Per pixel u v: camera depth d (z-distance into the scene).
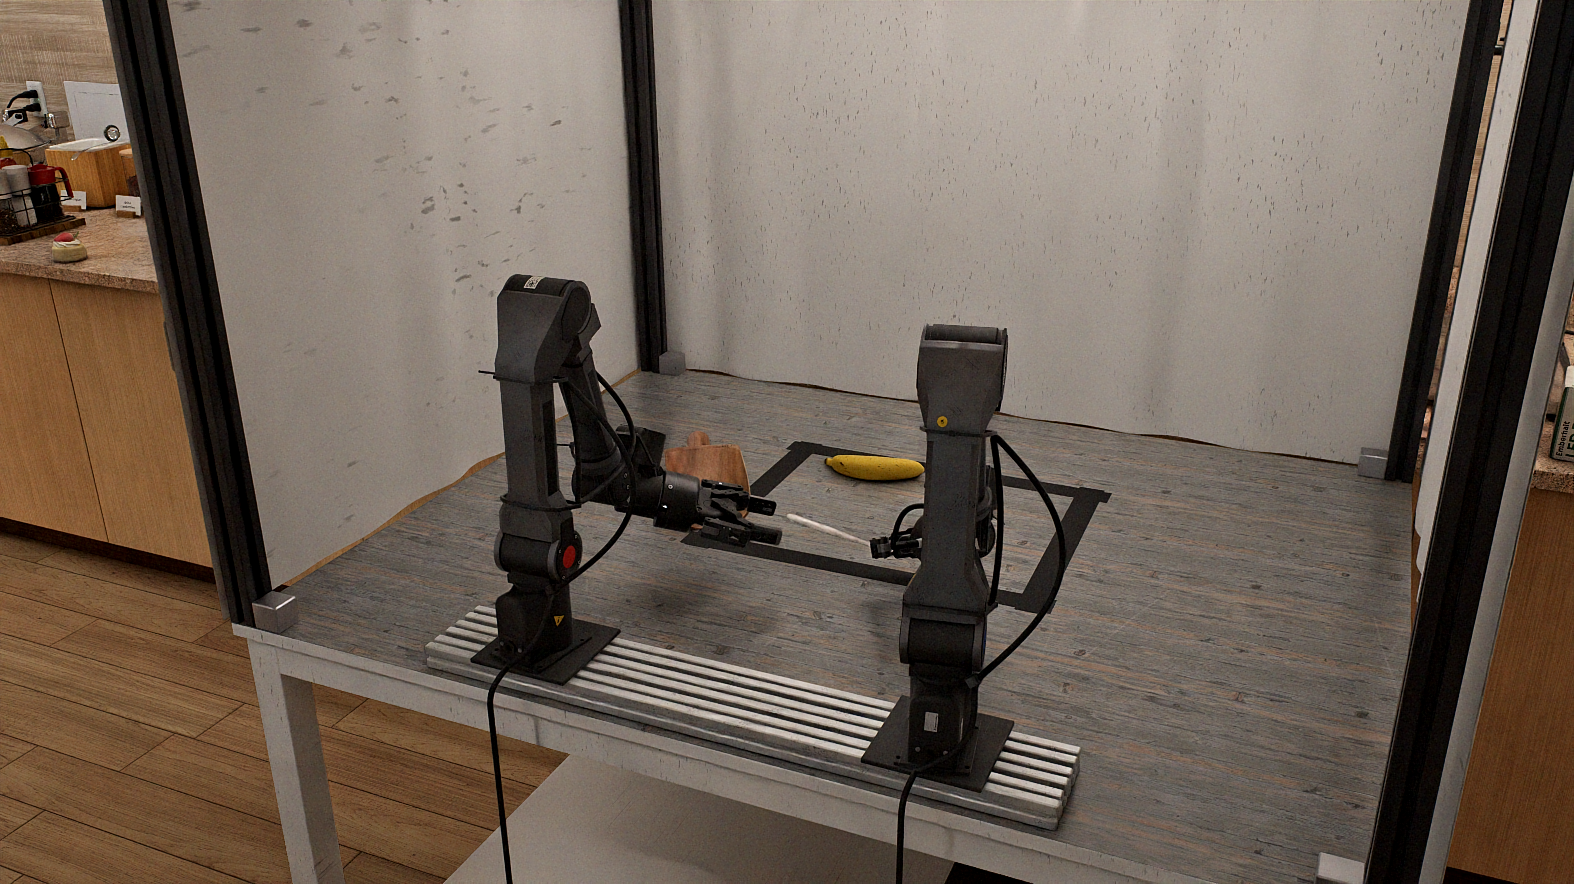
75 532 3.681
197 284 1.505
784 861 2.227
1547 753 2.239
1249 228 2.058
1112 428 2.262
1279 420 2.145
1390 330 2.027
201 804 2.758
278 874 2.557
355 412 1.851
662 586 1.759
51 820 2.714
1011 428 2.275
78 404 3.479
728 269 2.466
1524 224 0.938
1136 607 1.698
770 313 2.457
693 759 1.450
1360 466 2.071
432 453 2.030
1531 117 0.905
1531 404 1.016
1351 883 1.169
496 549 1.495
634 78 2.357
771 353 2.487
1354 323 2.047
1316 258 2.037
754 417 2.333
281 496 1.747
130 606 3.539
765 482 2.071
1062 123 2.118
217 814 2.727
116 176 3.948
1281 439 2.156
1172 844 1.272
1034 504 1.989
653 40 2.350
